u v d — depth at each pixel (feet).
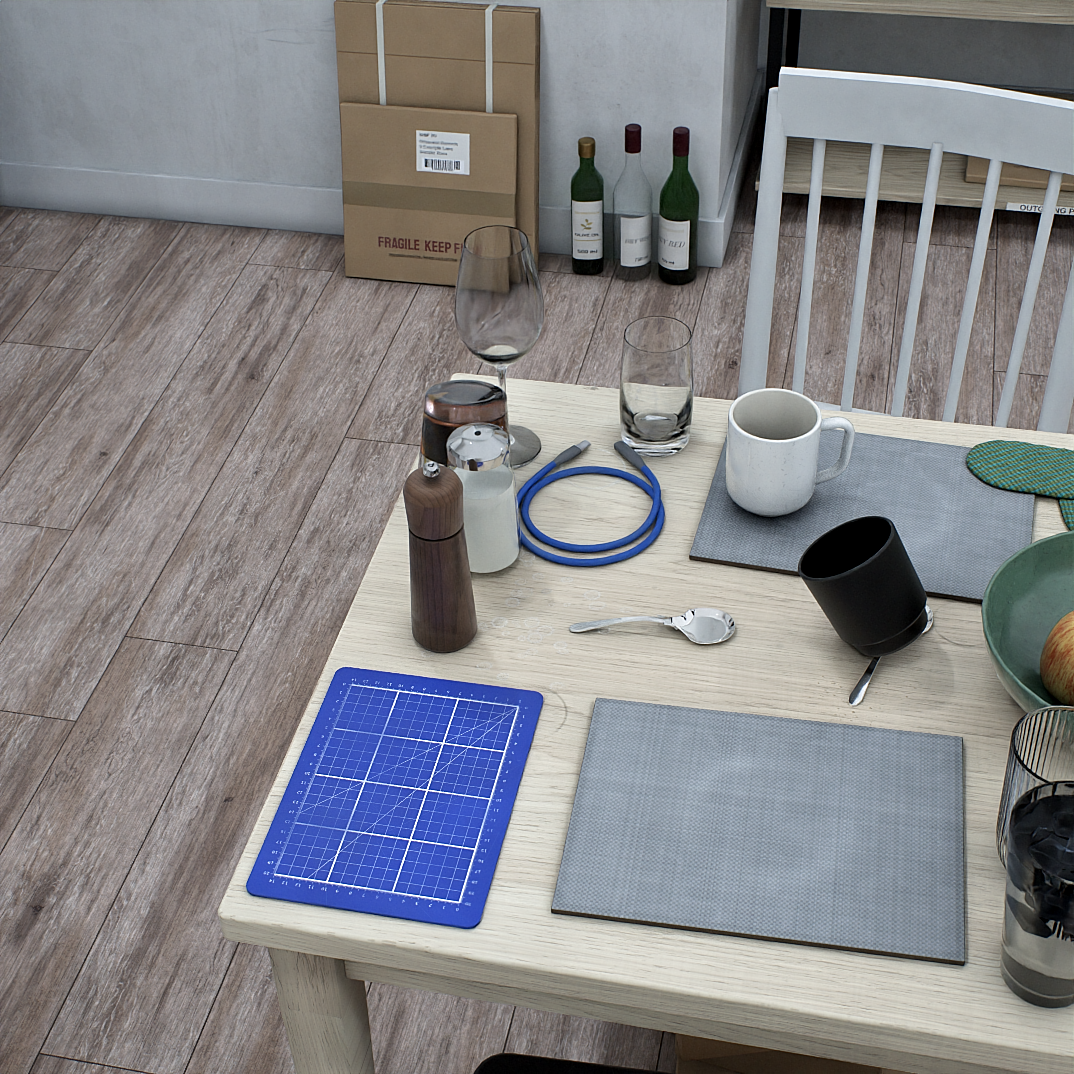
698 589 4.953
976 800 4.320
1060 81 11.903
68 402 9.986
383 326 10.498
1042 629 4.693
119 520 9.144
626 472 5.341
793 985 3.919
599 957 3.993
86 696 8.144
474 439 4.796
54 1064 6.623
